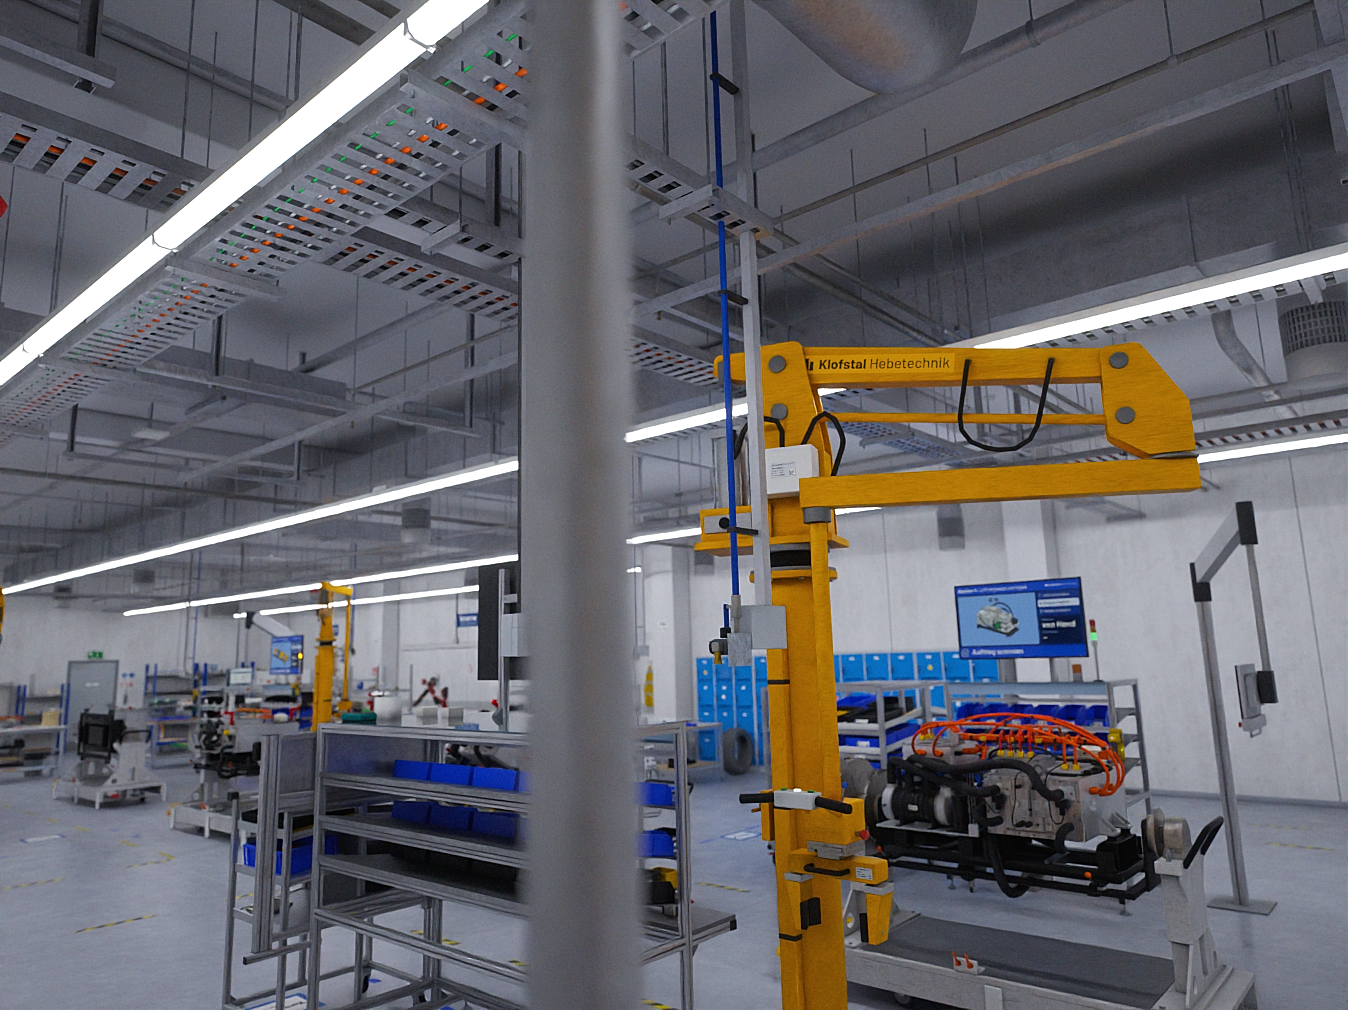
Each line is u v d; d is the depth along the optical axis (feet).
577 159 1.294
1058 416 10.743
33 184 16.453
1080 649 22.018
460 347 16.710
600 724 1.162
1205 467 33.503
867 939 9.537
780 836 10.874
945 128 15.517
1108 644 37.510
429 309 19.491
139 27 12.523
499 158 10.993
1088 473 10.216
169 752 57.710
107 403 29.959
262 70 13.498
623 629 1.207
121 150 8.866
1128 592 37.232
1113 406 10.377
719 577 51.371
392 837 12.818
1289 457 34.092
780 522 11.688
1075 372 10.642
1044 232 19.530
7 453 36.307
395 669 71.465
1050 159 9.070
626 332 1.300
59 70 12.135
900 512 44.410
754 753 46.520
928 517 43.411
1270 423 20.761
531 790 1.170
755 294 10.210
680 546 49.015
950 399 26.959
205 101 13.592
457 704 65.893
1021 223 19.083
